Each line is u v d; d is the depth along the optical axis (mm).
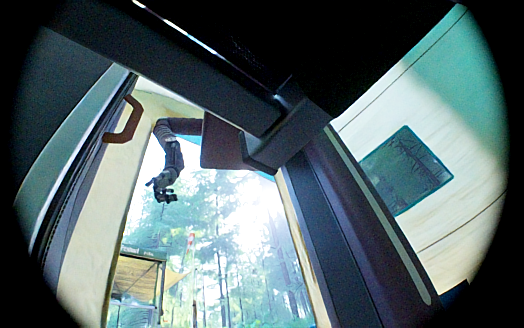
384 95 1815
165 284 4247
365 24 95
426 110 1688
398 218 1733
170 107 1694
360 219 428
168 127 1070
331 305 462
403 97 1763
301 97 114
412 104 1740
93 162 331
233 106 111
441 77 1607
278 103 129
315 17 111
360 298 384
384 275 349
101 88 231
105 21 76
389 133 1838
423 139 1693
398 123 1799
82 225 776
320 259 526
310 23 113
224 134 778
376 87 1813
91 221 809
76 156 183
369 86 110
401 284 328
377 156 1894
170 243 24113
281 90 132
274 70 128
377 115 1870
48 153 148
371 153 1920
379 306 339
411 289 320
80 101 201
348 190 479
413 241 1604
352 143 1997
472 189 1410
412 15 87
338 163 538
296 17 110
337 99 112
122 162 1094
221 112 112
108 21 76
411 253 376
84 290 638
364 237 405
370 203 454
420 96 1706
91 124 195
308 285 1351
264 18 108
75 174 188
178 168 815
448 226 1457
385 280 343
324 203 534
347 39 101
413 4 84
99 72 248
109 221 860
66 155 158
